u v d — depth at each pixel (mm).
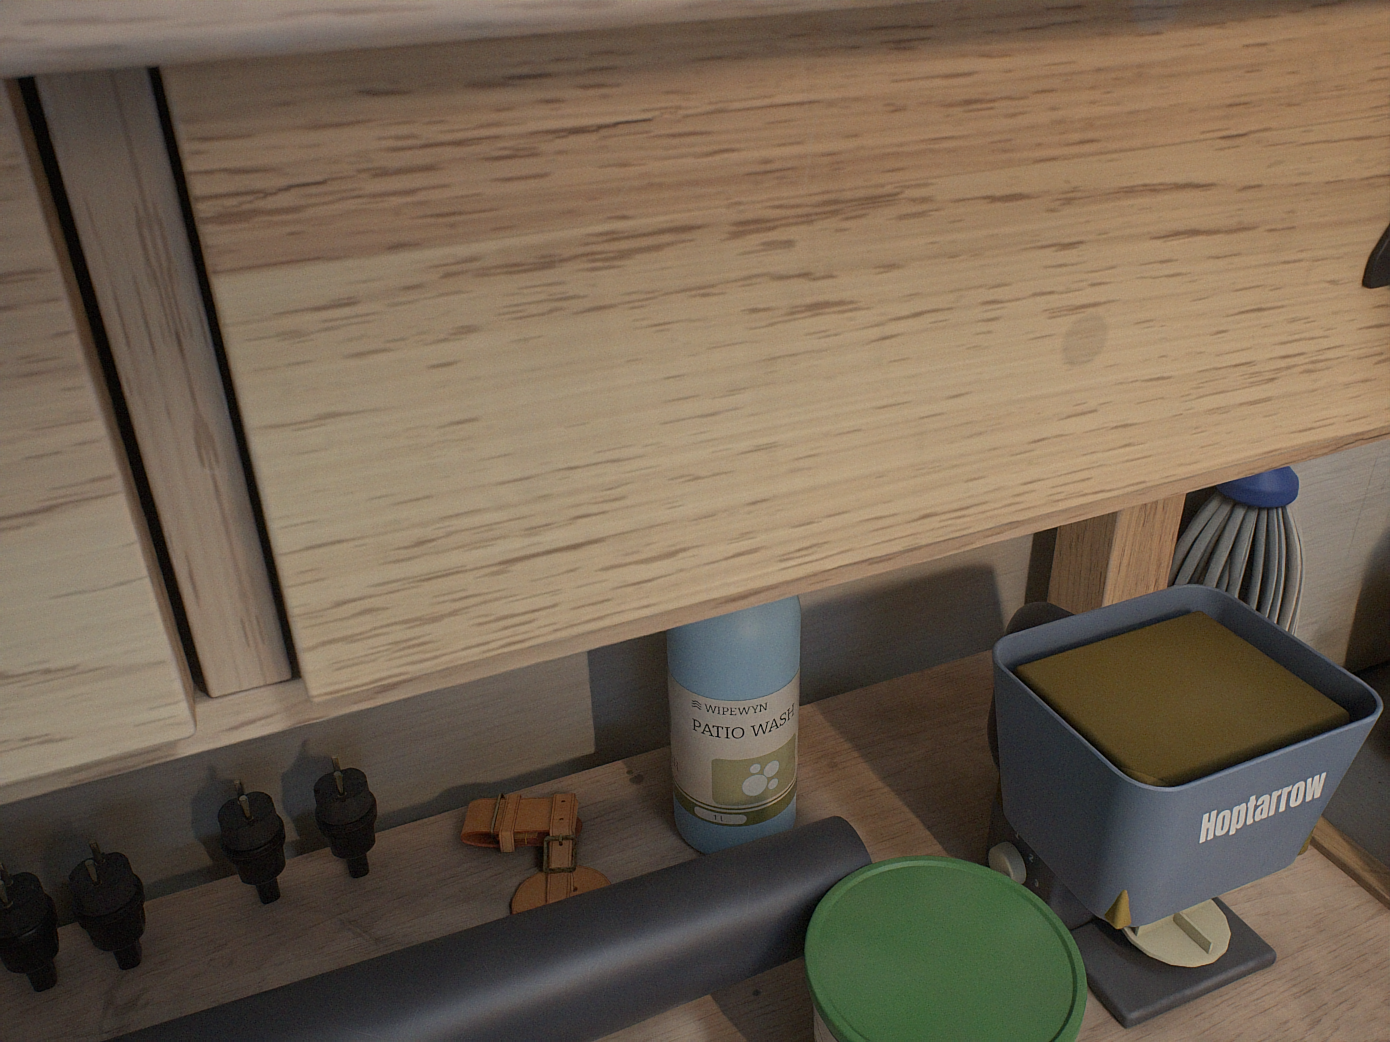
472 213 195
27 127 174
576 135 196
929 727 955
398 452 209
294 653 245
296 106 178
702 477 237
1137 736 652
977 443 262
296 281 189
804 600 1003
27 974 744
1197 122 246
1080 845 672
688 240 213
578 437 222
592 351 215
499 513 223
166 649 209
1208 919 736
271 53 126
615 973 623
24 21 114
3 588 193
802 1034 711
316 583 214
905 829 857
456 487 217
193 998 745
